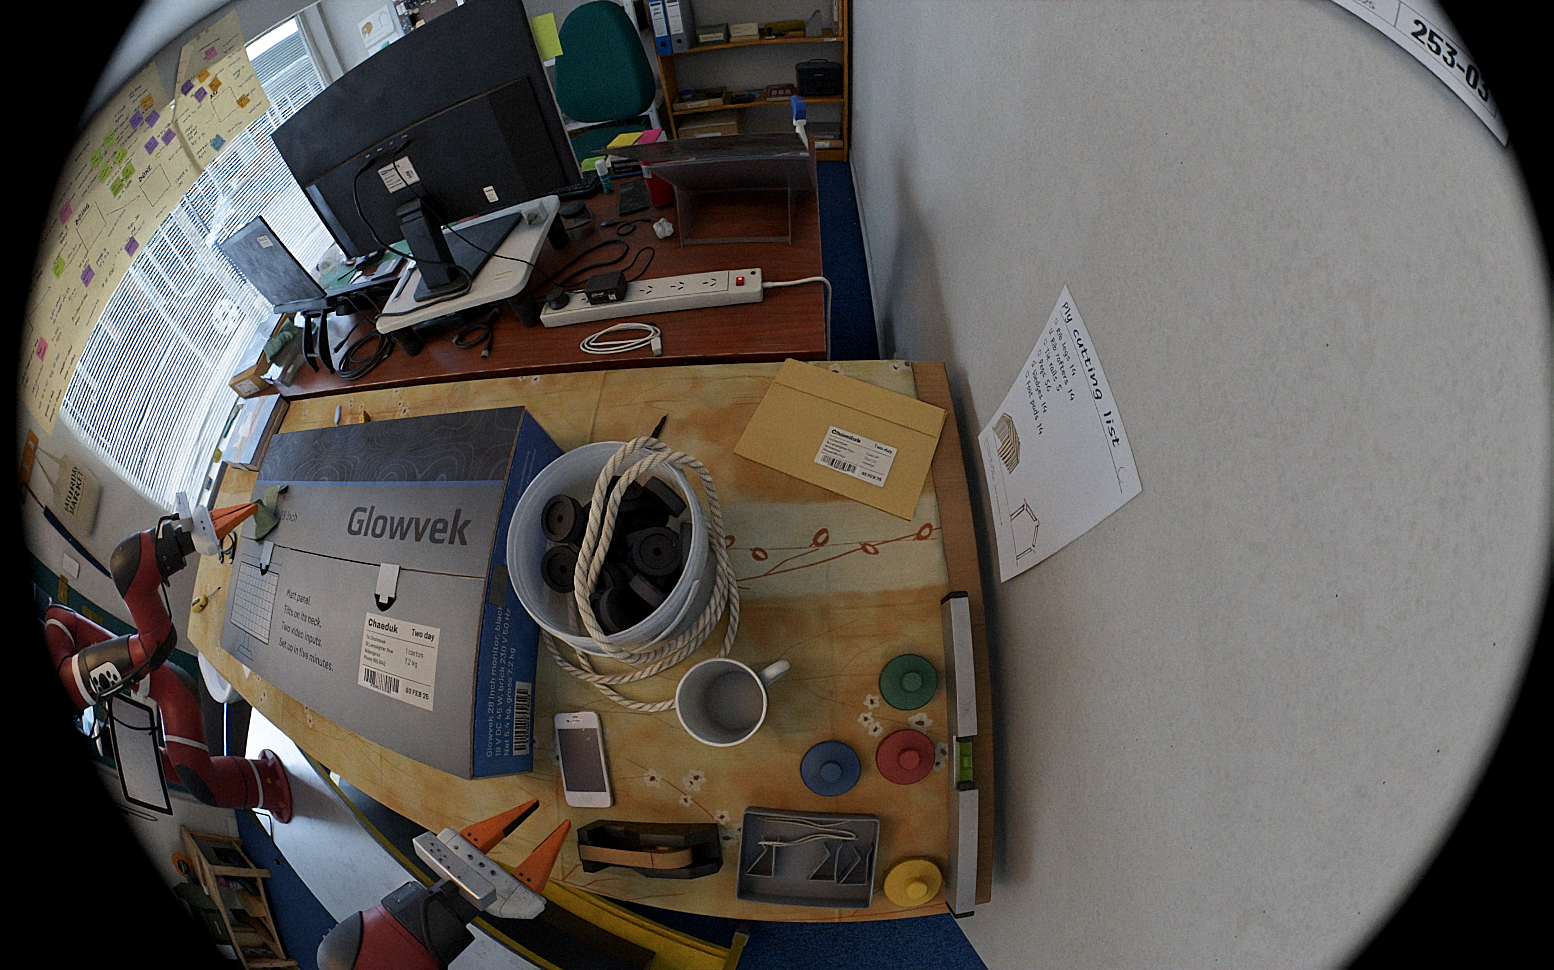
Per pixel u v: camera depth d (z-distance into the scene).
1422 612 0.050
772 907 0.361
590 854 0.349
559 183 0.696
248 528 0.485
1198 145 0.183
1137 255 0.276
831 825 0.412
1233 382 0.193
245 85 0.767
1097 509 0.352
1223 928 0.072
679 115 2.305
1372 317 0.089
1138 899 0.161
